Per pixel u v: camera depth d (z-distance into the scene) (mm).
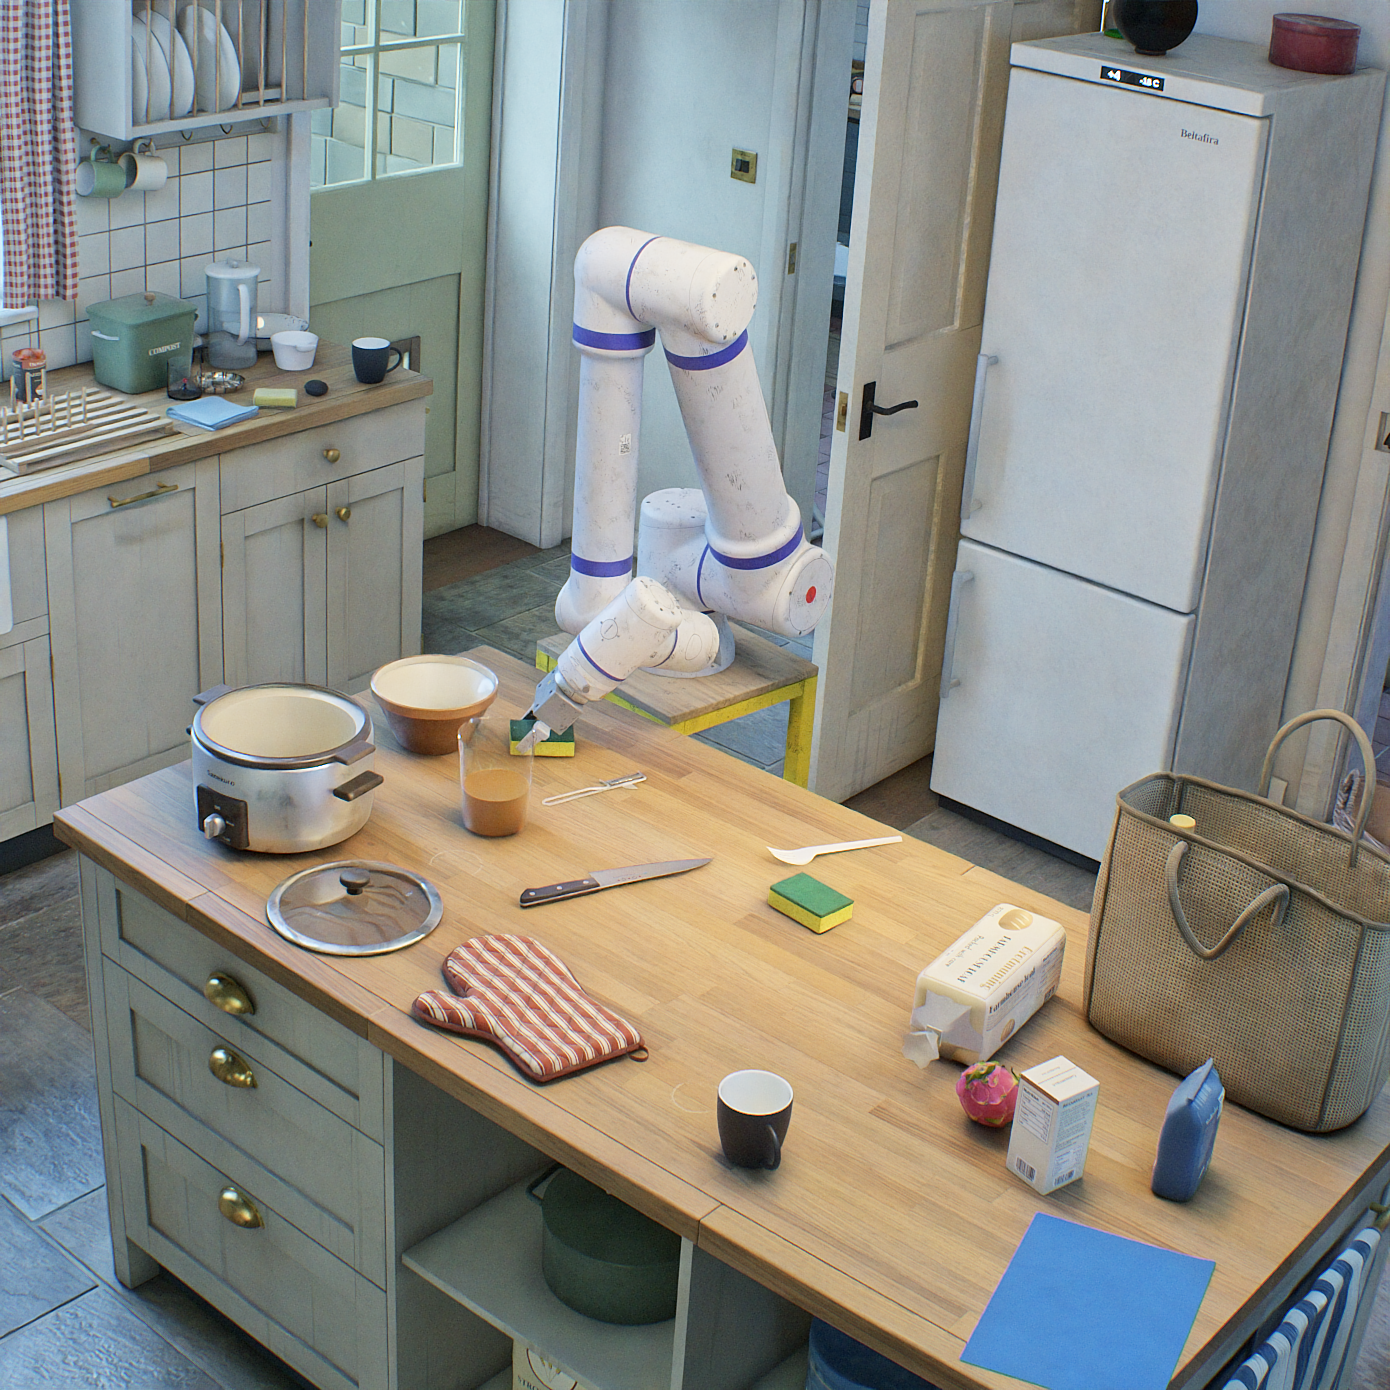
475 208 6308
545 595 6245
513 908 2997
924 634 5293
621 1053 2677
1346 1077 2556
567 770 3383
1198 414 4478
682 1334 2531
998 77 4847
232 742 3189
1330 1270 2543
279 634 5003
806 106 5811
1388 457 4917
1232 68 4481
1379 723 5820
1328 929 2517
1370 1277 2814
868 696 5183
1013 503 4833
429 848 3130
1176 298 4447
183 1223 3273
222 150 5198
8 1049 4031
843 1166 2513
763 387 6070
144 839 3084
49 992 4222
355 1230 2933
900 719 5314
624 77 6156
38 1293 3410
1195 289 4413
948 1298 2304
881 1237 2396
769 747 5468
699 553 3648
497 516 6651
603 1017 2722
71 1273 3466
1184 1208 2470
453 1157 2926
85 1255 3512
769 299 5981
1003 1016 2712
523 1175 3069
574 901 3026
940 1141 2570
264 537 4883
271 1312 3167
